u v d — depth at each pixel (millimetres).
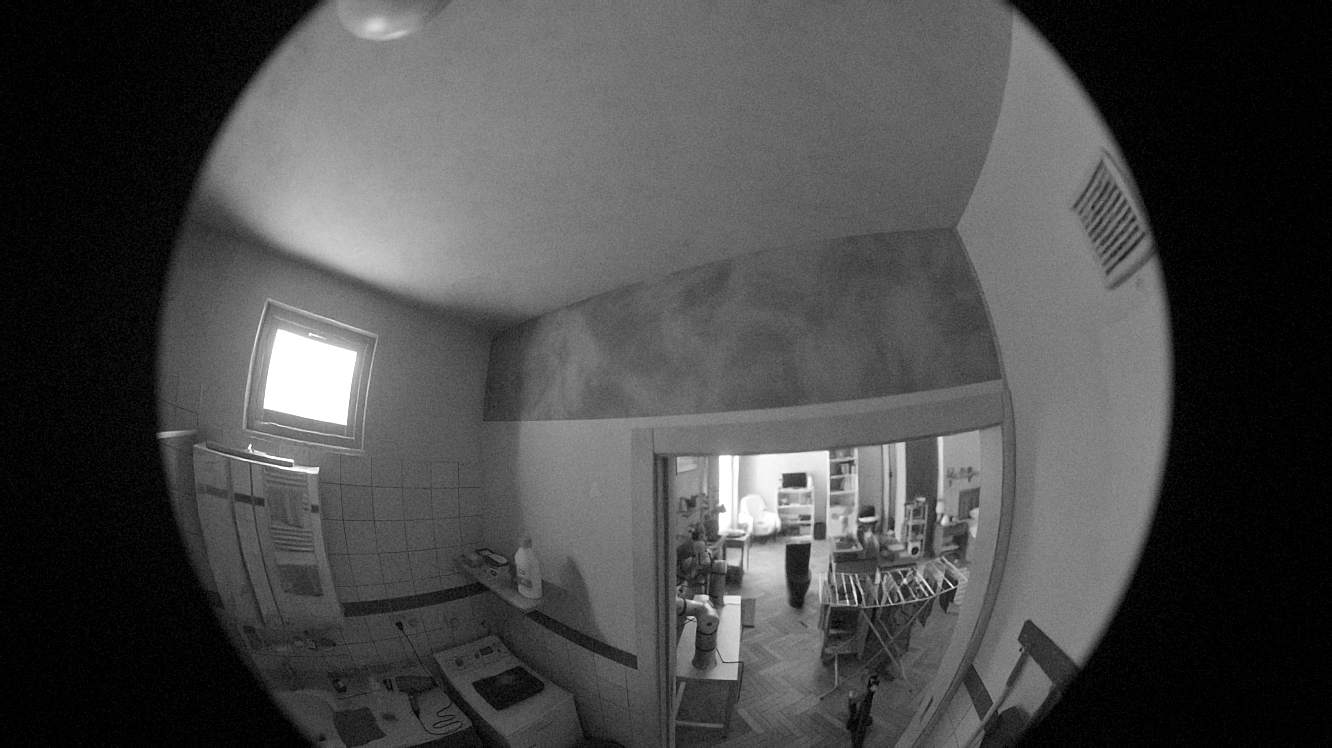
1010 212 259
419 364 1045
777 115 377
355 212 422
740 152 480
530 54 239
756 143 452
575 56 262
